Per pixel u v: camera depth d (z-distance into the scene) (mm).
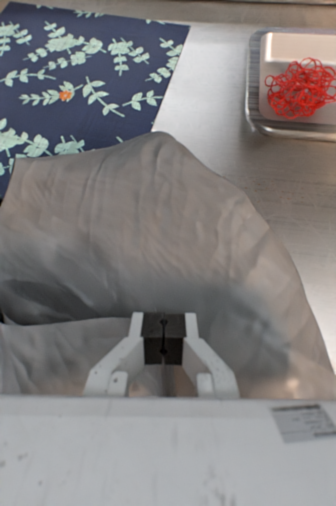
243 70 311
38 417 68
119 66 319
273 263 136
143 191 153
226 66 314
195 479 57
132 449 62
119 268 153
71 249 174
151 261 145
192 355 101
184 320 115
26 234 184
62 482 56
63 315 191
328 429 66
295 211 243
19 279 185
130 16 355
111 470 58
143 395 156
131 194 155
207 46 328
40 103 302
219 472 58
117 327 144
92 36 341
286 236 235
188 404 73
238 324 132
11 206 183
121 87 306
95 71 317
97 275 164
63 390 147
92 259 164
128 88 305
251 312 131
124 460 60
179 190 146
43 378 146
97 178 168
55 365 148
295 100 268
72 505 53
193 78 309
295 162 262
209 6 356
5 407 71
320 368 134
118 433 65
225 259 136
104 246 158
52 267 185
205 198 143
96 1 370
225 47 326
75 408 71
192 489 56
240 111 288
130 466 59
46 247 183
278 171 259
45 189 180
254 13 347
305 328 135
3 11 368
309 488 56
